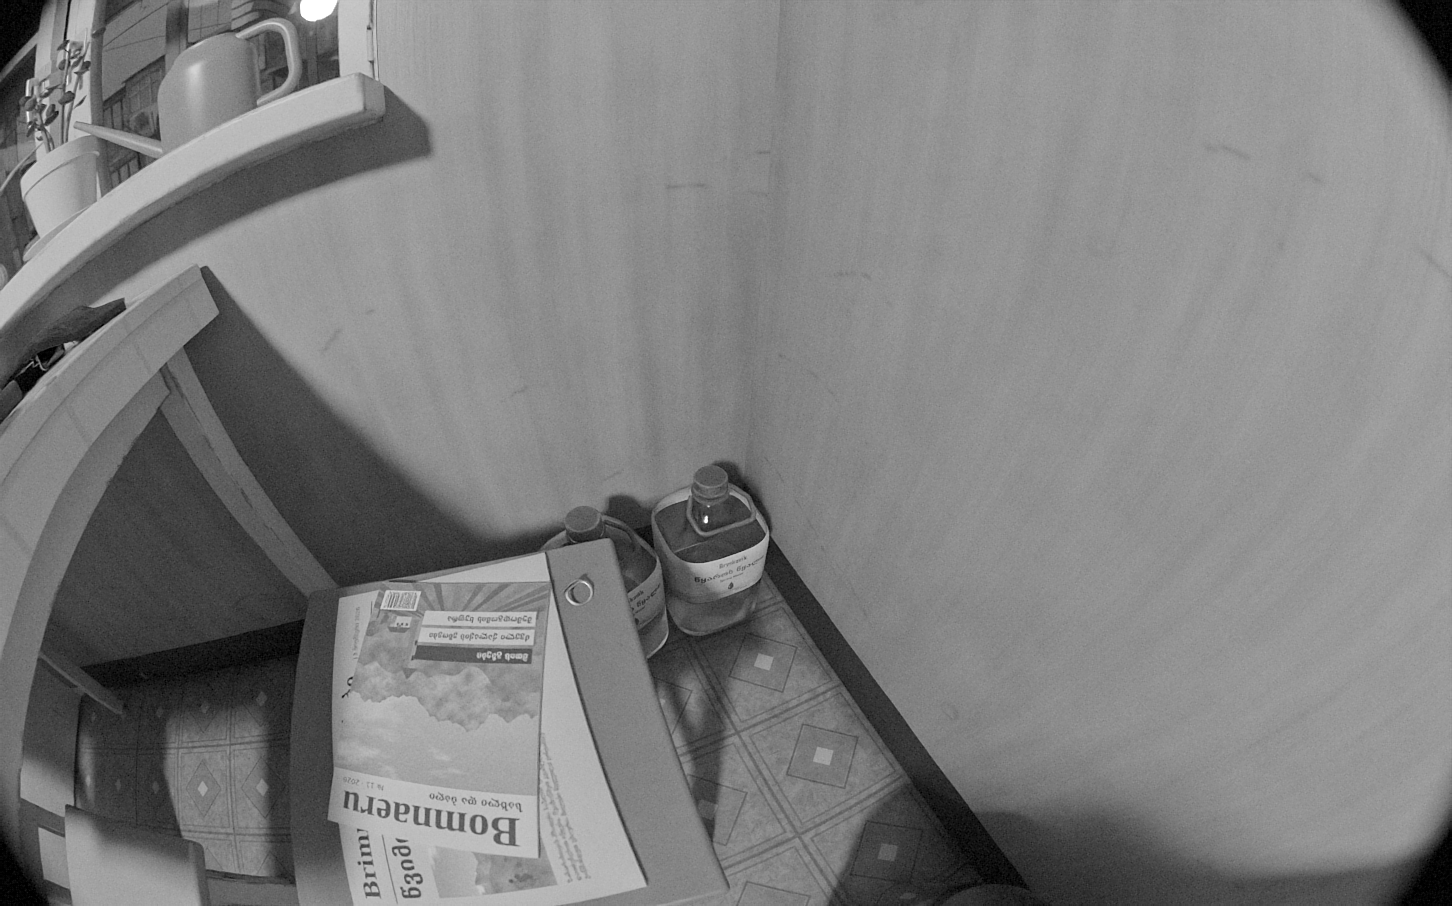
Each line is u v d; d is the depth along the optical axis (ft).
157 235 0.687
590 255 1.651
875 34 0.958
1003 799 1.303
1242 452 0.539
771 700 2.311
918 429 1.437
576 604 1.173
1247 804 0.405
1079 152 0.664
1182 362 0.630
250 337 1.144
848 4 0.967
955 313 1.163
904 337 1.375
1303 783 0.272
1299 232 0.309
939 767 1.680
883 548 1.774
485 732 0.857
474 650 1.017
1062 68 0.585
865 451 1.728
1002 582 1.238
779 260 1.866
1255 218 0.383
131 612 1.222
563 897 0.597
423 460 1.856
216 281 0.947
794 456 2.244
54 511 0.287
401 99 0.964
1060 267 0.830
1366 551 0.268
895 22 0.877
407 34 0.817
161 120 0.437
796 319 1.893
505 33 0.968
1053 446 0.990
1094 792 0.906
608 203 1.546
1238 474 0.553
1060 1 0.479
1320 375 0.350
